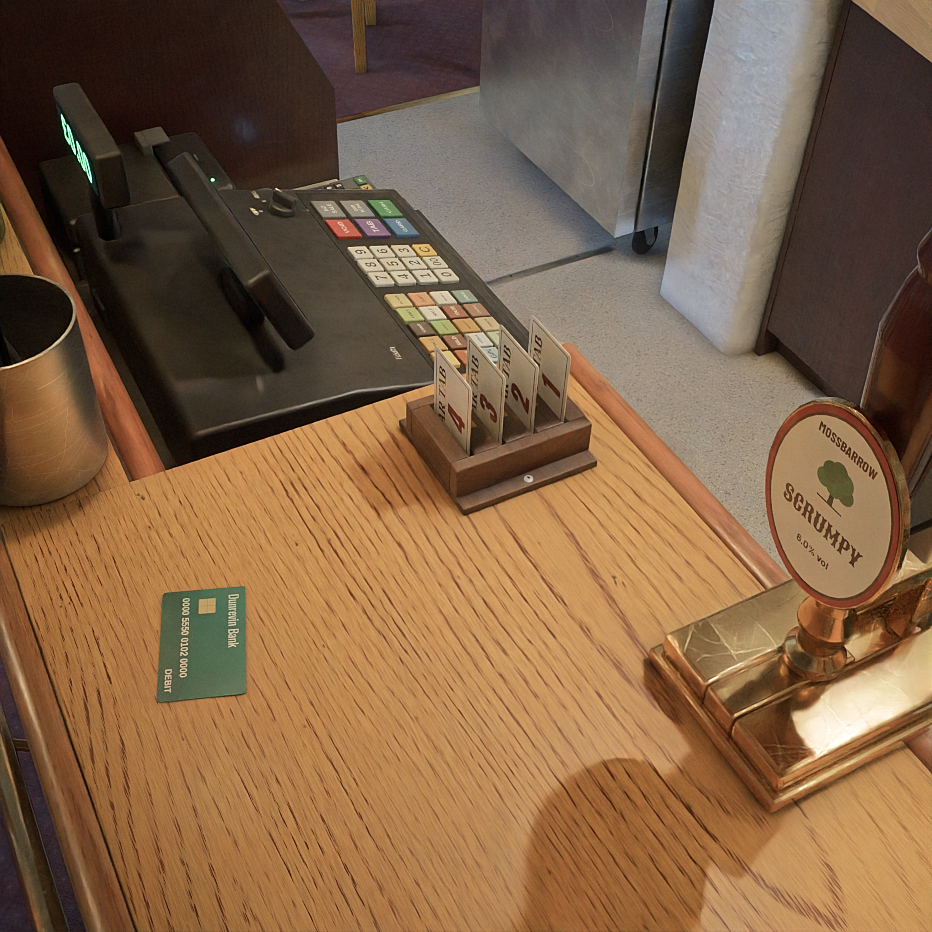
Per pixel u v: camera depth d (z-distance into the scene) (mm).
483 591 787
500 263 2971
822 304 2479
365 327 1094
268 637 756
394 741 703
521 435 847
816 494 607
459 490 833
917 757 713
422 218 1358
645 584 795
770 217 2476
